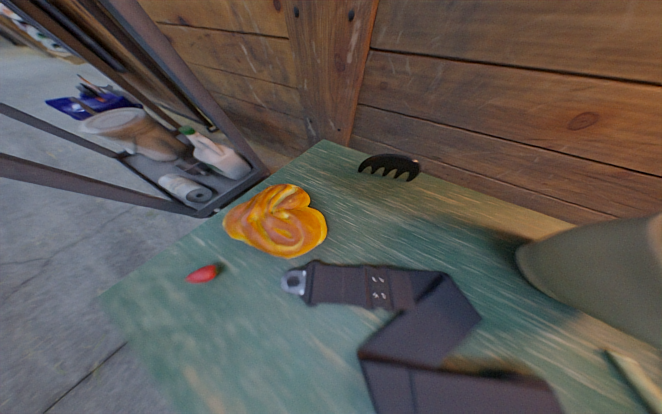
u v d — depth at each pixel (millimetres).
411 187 247
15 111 513
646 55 186
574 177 331
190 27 511
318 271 170
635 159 264
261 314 157
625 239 107
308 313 157
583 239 126
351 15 273
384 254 189
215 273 170
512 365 134
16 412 441
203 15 441
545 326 148
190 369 136
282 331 149
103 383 470
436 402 113
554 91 244
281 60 441
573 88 233
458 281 171
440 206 226
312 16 304
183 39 570
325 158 290
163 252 195
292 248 157
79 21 734
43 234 753
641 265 96
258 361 138
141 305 163
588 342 141
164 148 717
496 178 424
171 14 496
